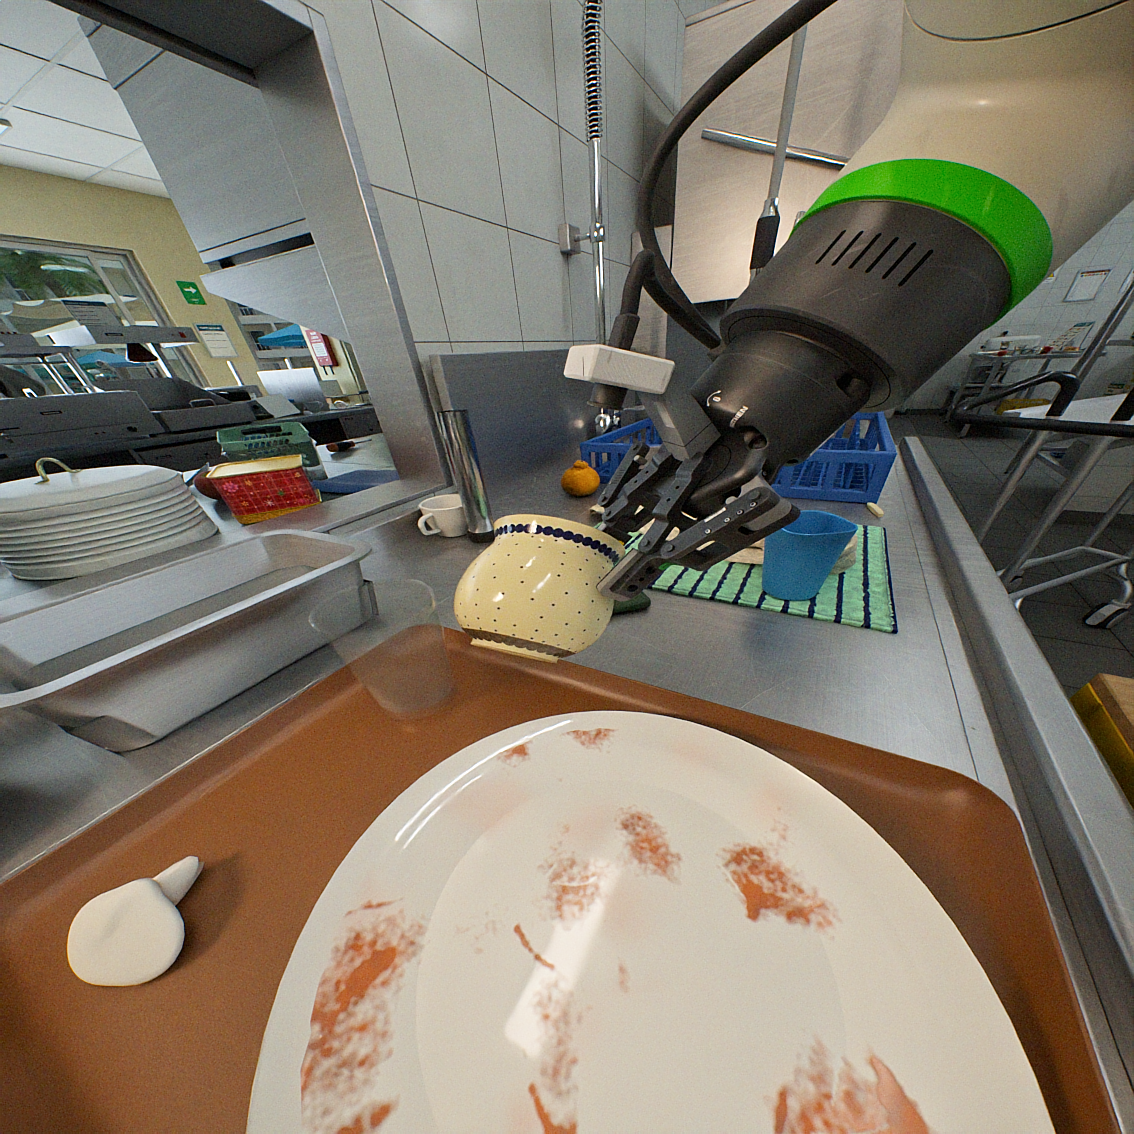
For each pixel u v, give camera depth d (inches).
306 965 6.80
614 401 7.58
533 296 31.95
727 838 8.61
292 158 20.36
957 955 6.44
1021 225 5.89
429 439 27.39
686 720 11.67
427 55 20.89
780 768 9.44
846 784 9.81
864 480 29.65
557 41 27.57
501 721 12.14
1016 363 187.70
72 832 9.94
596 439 34.12
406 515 25.26
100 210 123.53
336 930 7.26
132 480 21.43
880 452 24.65
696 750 10.17
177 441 79.48
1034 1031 6.08
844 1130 5.33
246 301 31.84
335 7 17.33
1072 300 181.30
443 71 21.77
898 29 28.34
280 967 7.38
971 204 5.82
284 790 10.53
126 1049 6.58
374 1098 5.72
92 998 7.16
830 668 13.42
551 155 29.75
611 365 6.81
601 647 15.07
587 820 9.11
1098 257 172.15
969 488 115.95
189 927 8.00
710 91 6.95
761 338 7.51
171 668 11.76
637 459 10.74
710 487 8.27
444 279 25.01
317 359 138.03
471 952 7.19
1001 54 5.18
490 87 24.30
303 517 24.04
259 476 25.52
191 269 143.05
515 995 6.67
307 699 12.78
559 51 27.93
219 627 12.43
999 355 153.38
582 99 30.92
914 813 9.12
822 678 13.04
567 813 9.28
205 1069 6.34
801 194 34.79
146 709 11.63
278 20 16.27
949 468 134.17
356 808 9.99
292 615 14.34
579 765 10.23
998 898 7.54
